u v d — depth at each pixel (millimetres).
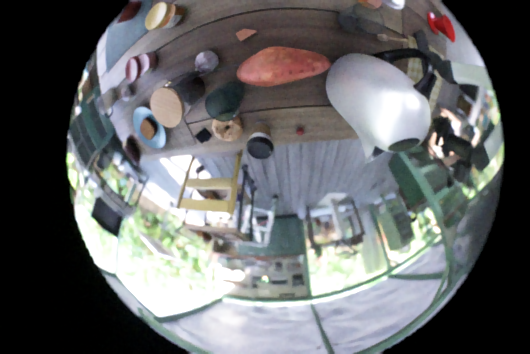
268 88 322
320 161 1641
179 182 1769
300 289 1816
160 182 1764
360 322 541
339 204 2654
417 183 1187
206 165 1548
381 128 165
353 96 200
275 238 2338
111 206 748
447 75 132
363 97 179
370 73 166
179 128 361
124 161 1119
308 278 1993
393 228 2053
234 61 262
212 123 373
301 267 2183
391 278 1506
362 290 1603
